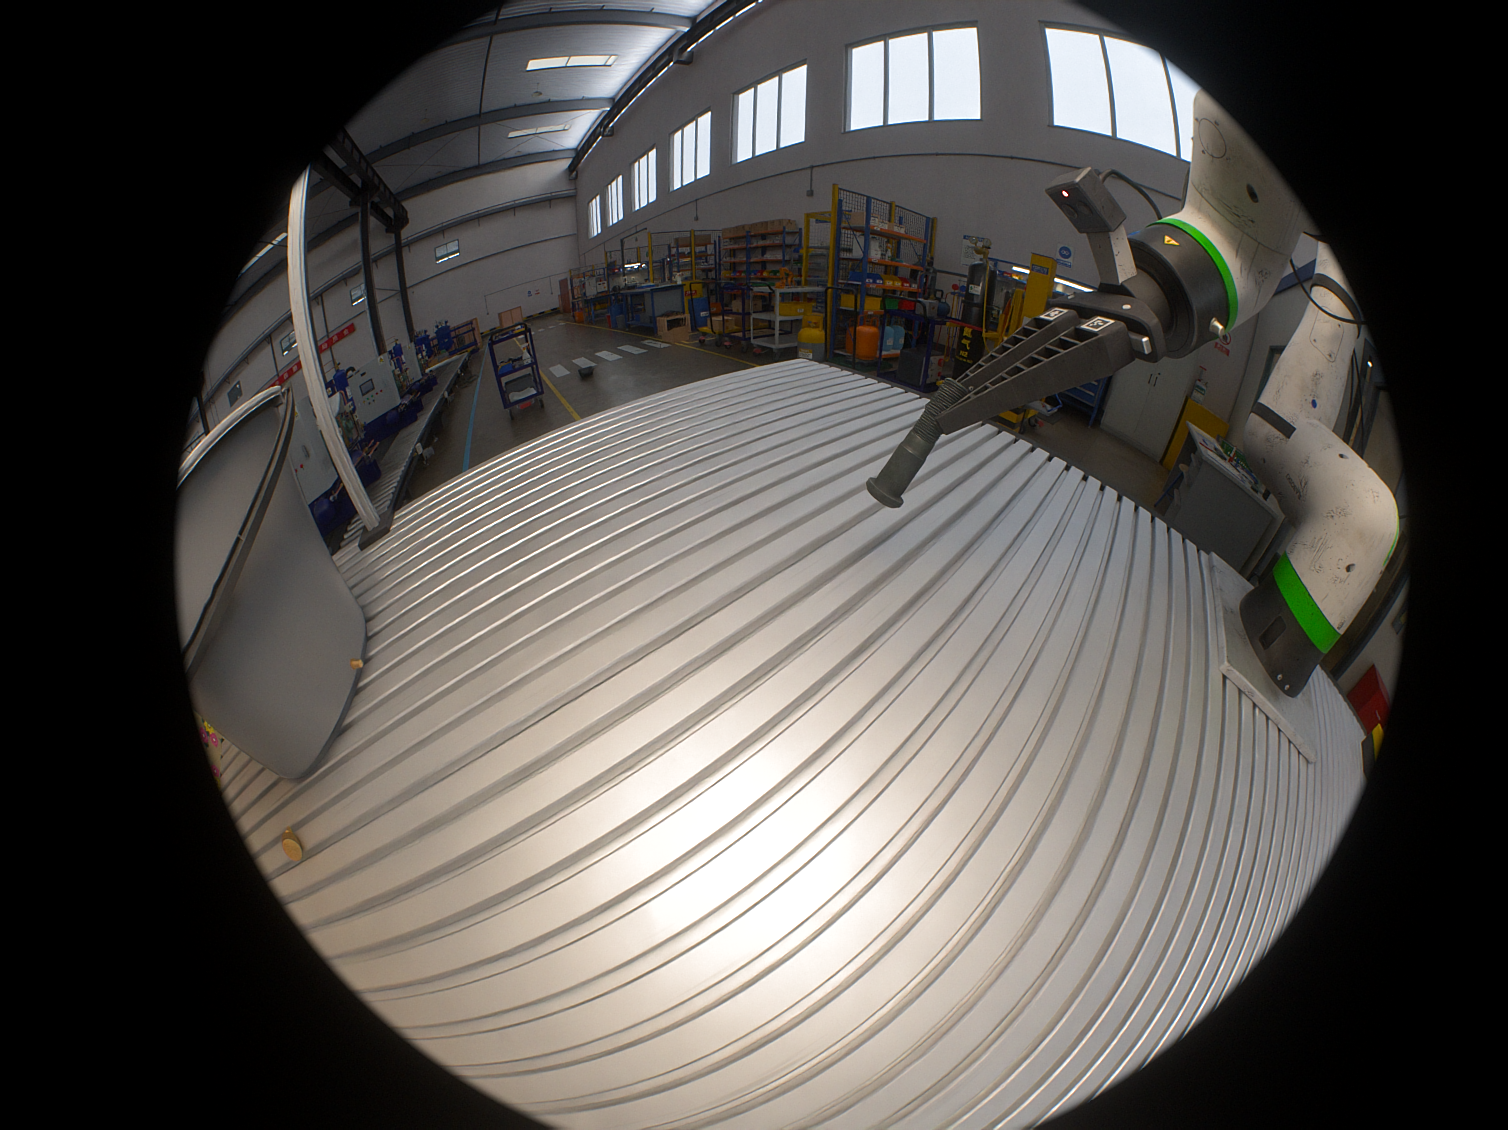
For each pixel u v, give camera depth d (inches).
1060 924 3.78
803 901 4.98
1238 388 74.81
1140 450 124.37
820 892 5.12
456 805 5.17
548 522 12.82
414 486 87.26
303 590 4.42
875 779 7.24
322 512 44.23
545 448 17.72
